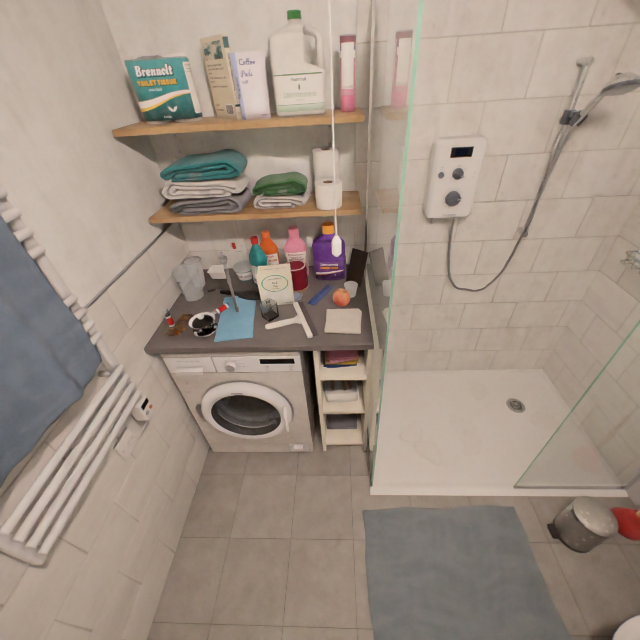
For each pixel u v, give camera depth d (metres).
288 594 1.341
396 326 1.999
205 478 1.745
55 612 0.866
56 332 0.773
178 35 1.156
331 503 1.610
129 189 1.236
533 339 2.036
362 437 1.802
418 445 1.823
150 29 1.148
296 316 1.364
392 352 2.148
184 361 1.345
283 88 1.086
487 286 1.691
